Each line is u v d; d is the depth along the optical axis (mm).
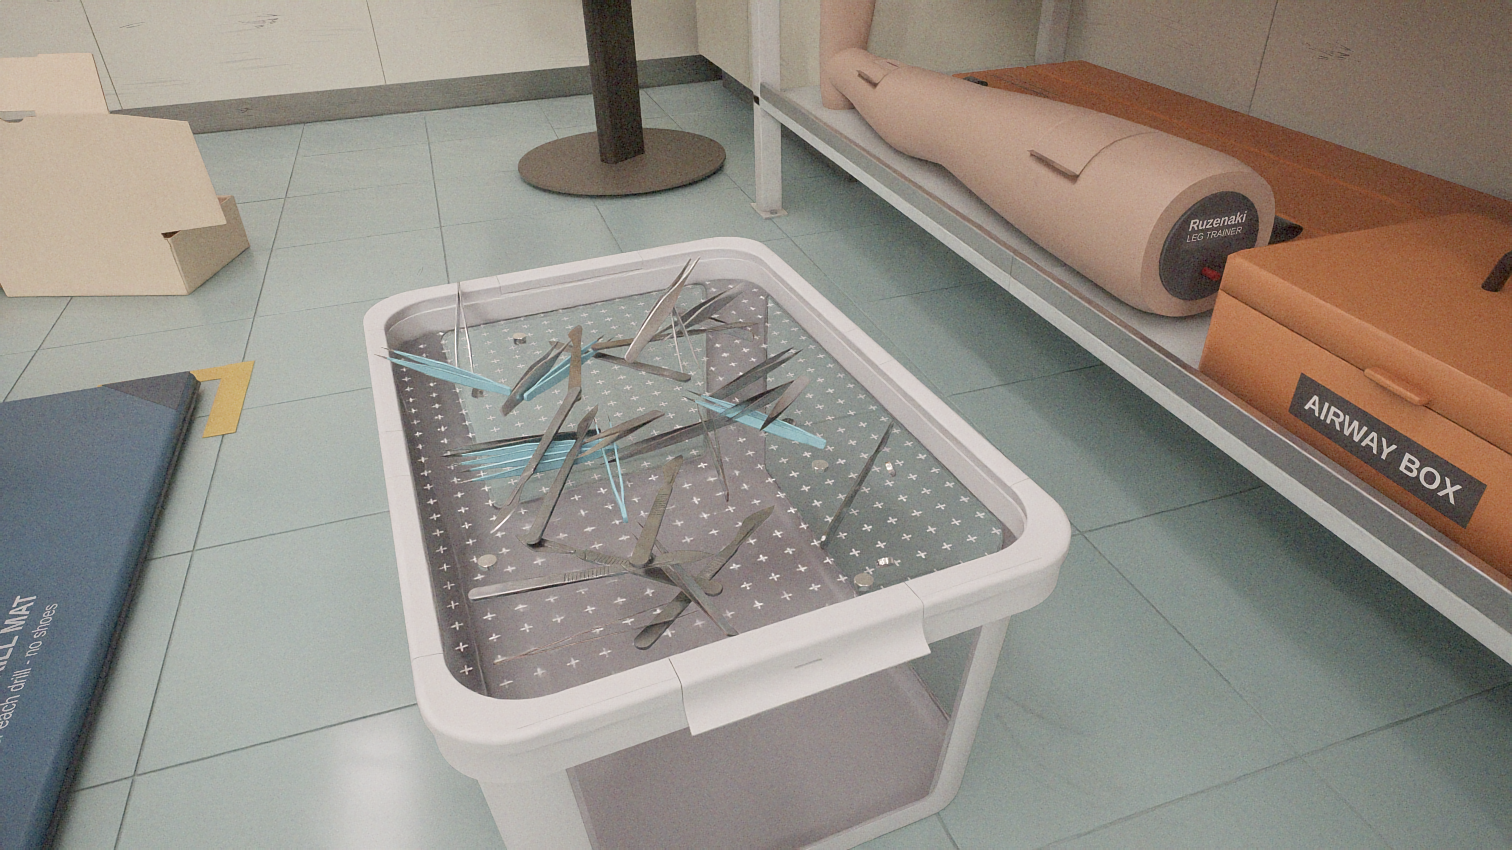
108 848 702
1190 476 1058
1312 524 983
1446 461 603
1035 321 1387
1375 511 627
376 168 2082
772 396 742
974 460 645
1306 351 693
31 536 968
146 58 2240
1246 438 724
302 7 2287
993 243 1017
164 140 1403
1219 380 783
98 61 2213
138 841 706
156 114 2303
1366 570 923
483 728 452
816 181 1938
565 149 2106
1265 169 1215
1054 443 1120
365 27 2351
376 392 722
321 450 1144
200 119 2338
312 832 709
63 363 1348
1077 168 918
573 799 523
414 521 590
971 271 1542
